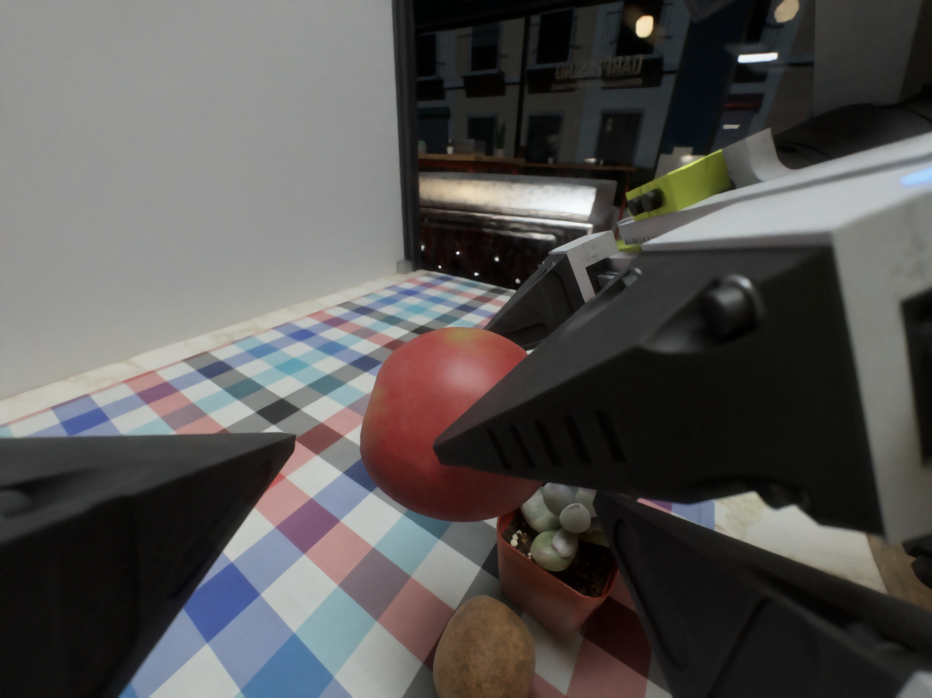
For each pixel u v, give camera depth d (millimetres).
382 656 184
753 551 66
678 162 3512
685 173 88
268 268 564
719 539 69
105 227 391
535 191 953
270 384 402
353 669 179
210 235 482
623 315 56
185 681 171
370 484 283
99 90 357
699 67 3153
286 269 591
